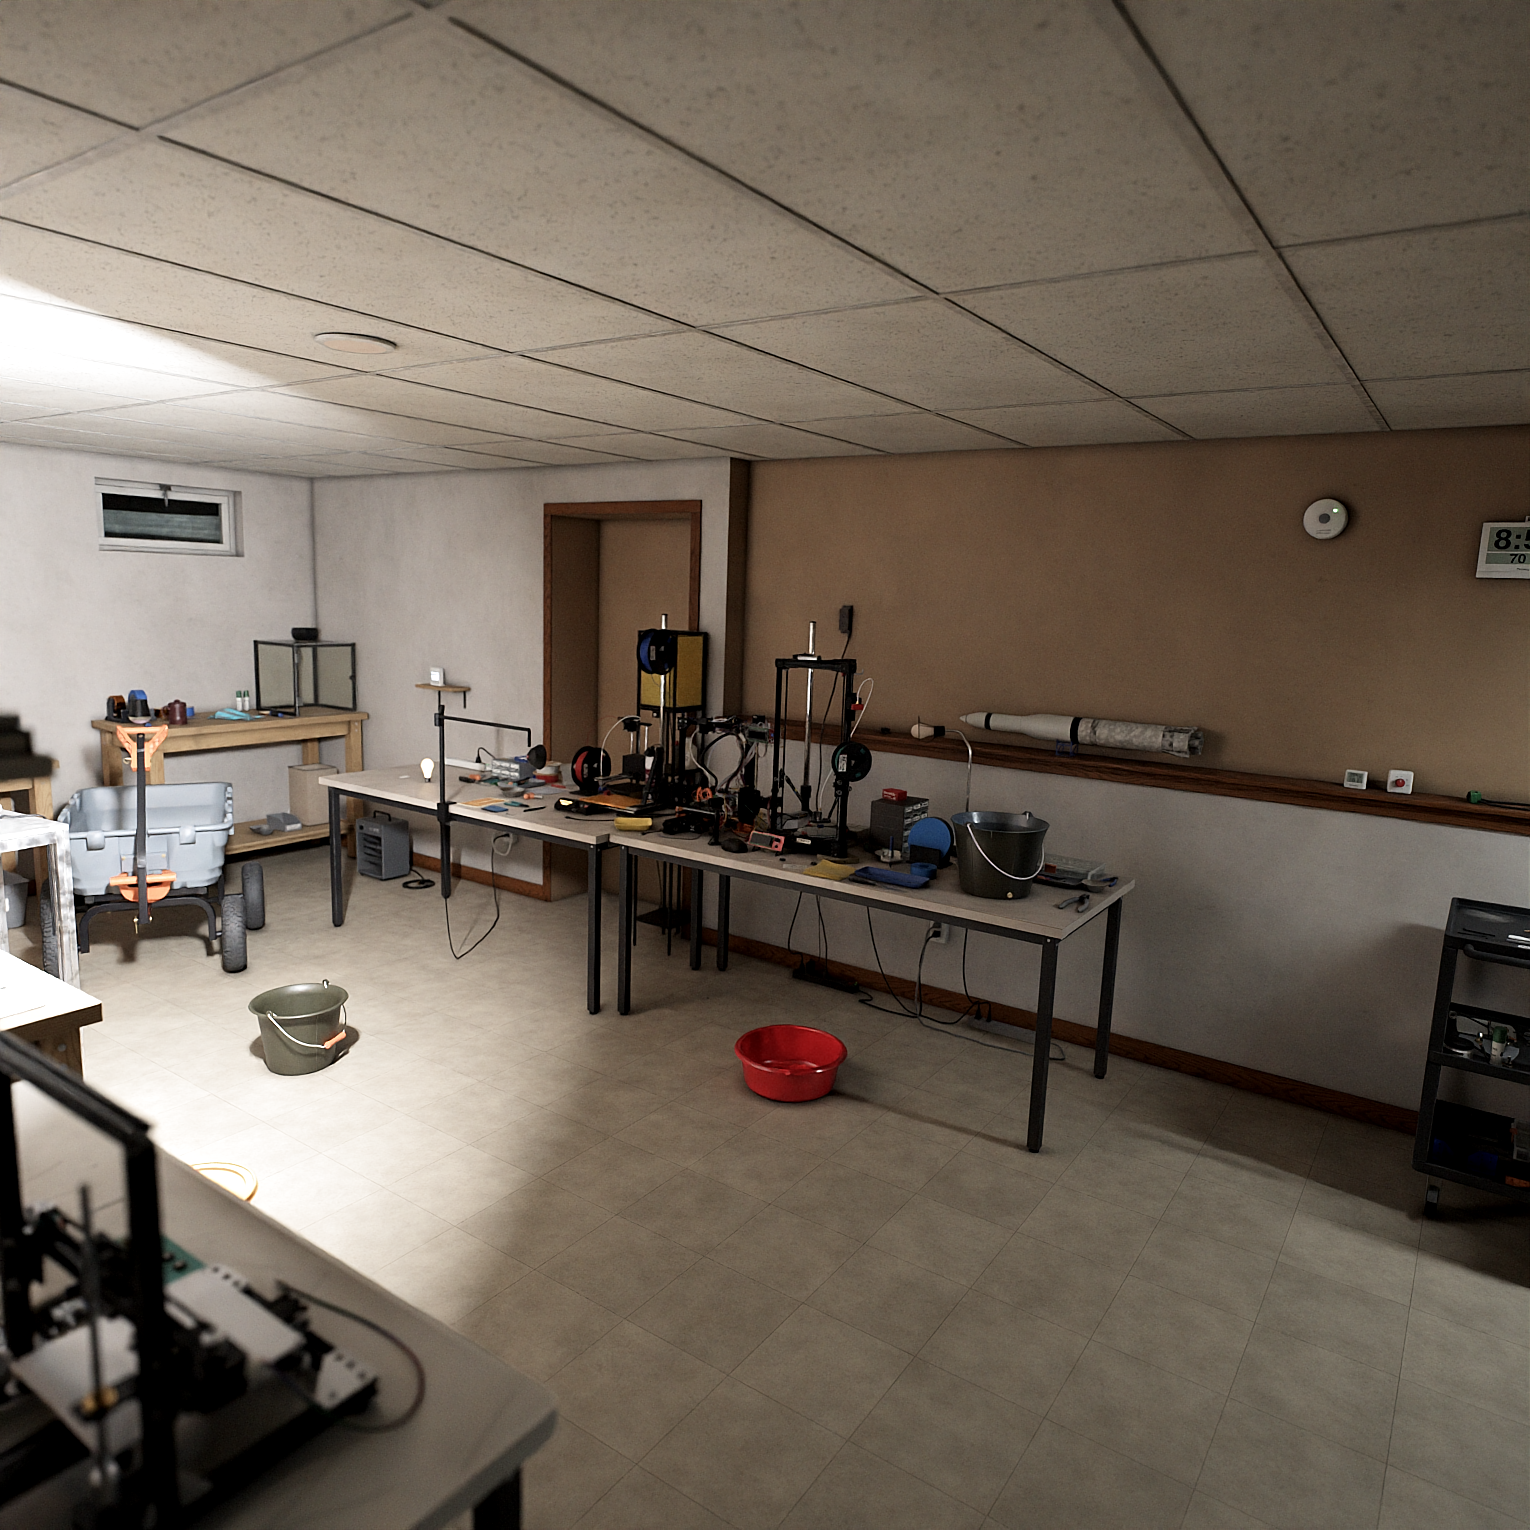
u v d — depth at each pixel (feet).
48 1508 3.144
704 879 17.029
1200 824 12.624
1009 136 4.541
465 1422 3.521
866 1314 8.469
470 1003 14.409
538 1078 12.300
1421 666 11.605
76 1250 3.481
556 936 17.268
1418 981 11.524
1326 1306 8.767
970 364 9.001
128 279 7.288
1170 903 12.925
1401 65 3.837
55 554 18.102
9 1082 3.388
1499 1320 8.669
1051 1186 10.416
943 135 4.555
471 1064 12.595
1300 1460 7.170
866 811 15.195
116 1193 4.739
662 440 14.344
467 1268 8.860
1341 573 11.938
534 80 4.160
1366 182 4.893
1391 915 11.599
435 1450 3.404
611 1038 13.456
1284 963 12.269
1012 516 14.009
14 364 10.543
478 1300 8.471
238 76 4.244
